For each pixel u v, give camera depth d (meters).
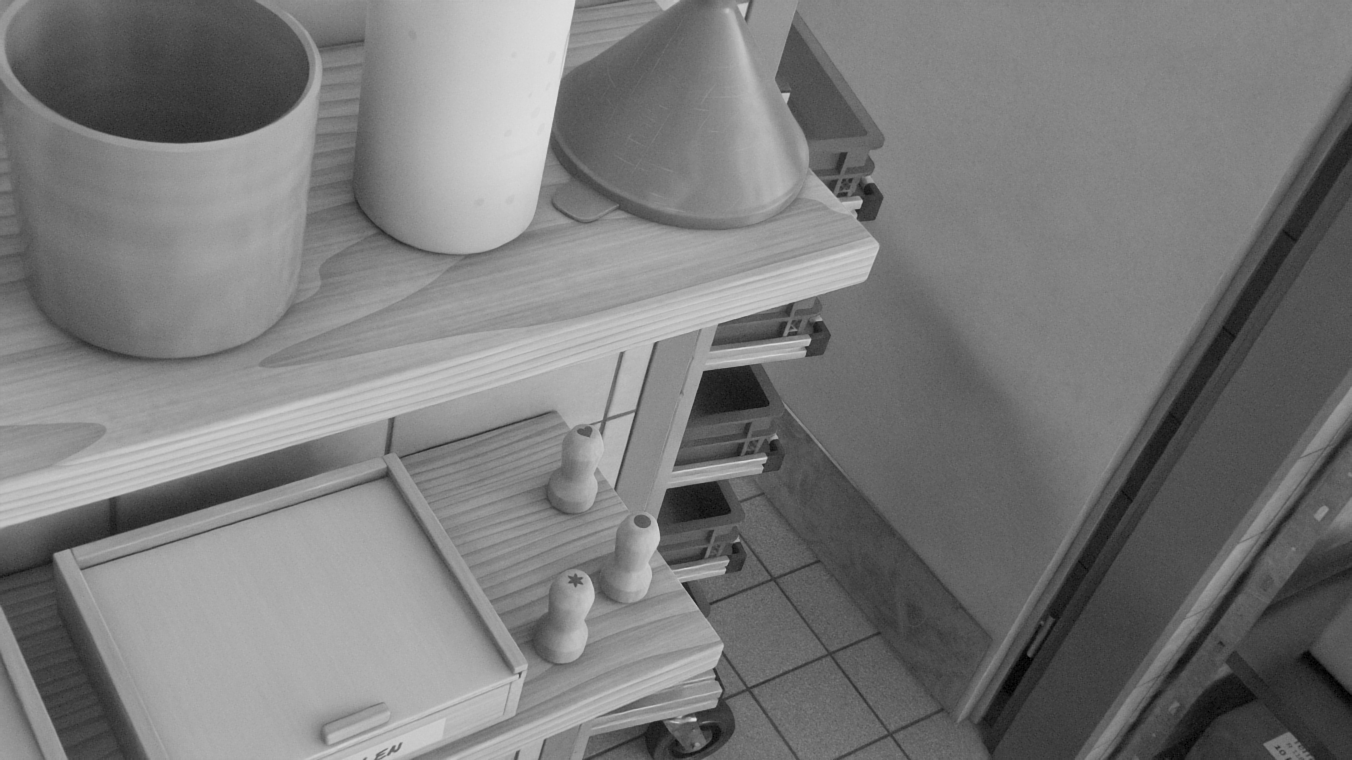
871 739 2.424
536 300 0.628
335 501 0.861
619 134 0.674
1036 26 1.955
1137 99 1.866
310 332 0.591
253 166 0.516
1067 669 2.241
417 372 0.590
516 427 0.979
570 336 0.624
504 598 0.890
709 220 0.677
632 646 0.887
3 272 0.578
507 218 0.631
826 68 1.612
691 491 2.031
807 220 0.700
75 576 0.788
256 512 0.844
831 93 1.603
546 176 0.682
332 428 0.585
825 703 2.450
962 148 2.109
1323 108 1.686
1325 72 1.673
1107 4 1.863
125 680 0.756
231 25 0.568
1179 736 2.522
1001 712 2.512
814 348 1.717
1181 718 2.224
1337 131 1.712
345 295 0.607
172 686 0.767
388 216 0.625
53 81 0.559
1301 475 1.923
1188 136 1.825
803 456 2.576
